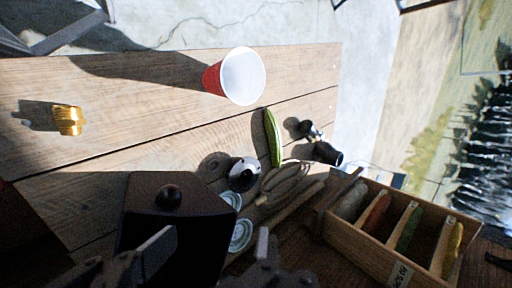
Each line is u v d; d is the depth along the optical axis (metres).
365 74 2.636
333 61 0.534
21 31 0.673
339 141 2.732
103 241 0.279
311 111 0.535
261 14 1.284
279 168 0.516
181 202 0.208
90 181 0.247
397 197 0.489
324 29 1.766
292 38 1.535
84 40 0.780
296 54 0.428
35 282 0.492
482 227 0.473
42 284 0.484
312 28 1.655
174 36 0.986
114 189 0.268
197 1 1.008
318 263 0.443
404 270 0.328
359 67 2.455
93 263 0.097
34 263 0.549
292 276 0.075
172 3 0.939
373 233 0.452
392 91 3.658
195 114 0.314
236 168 0.356
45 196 0.222
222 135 0.361
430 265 0.319
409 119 5.465
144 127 0.270
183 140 0.313
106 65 0.224
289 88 0.446
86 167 0.240
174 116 0.292
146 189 0.222
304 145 0.565
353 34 2.123
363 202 0.535
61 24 0.727
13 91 0.185
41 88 0.196
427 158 11.480
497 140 30.177
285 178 0.551
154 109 0.271
